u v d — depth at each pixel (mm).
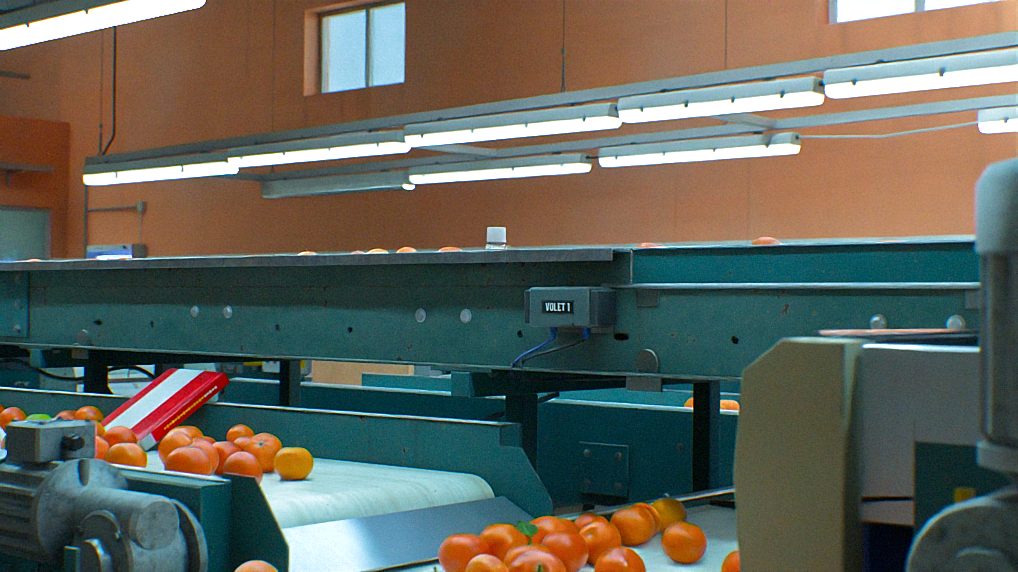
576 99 5618
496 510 1950
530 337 2115
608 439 3222
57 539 1619
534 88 9173
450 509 1904
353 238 10285
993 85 7165
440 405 3572
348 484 1921
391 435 2164
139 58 12096
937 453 1054
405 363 2238
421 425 2122
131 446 1951
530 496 1979
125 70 12230
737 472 1167
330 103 10475
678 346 1940
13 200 12369
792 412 1134
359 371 5531
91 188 12546
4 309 3106
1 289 3116
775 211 7982
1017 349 890
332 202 10442
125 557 1538
